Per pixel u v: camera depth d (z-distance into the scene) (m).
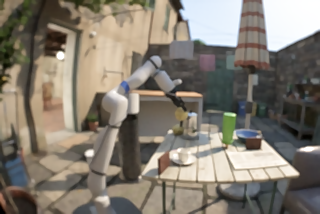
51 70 6.399
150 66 0.822
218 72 6.455
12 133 0.619
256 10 1.398
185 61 6.423
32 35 1.245
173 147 0.953
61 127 2.681
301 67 4.353
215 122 4.824
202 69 4.669
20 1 0.774
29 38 1.223
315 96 3.314
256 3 1.399
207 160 0.817
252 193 1.467
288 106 5.162
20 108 1.178
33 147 1.378
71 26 2.206
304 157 0.913
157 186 1.568
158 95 2.339
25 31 1.104
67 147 1.906
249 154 0.895
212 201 1.413
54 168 1.278
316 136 2.480
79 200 0.990
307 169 0.896
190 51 2.897
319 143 2.341
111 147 0.639
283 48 5.612
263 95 6.523
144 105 2.580
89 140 2.418
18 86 1.131
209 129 4.054
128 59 4.790
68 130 2.626
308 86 3.961
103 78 3.539
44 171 1.121
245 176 0.667
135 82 0.754
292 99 3.757
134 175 1.570
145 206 1.211
